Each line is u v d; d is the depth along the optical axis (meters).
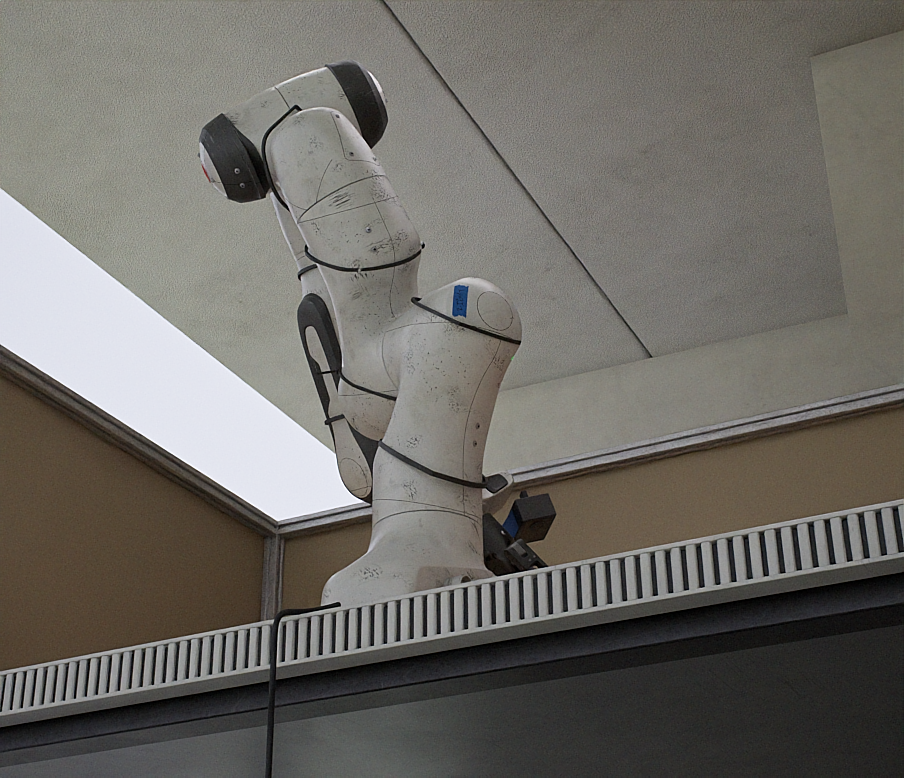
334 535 3.058
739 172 3.501
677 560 1.215
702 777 1.787
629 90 3.248
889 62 3.068
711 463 2.738
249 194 1.751
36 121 3.333
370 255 1.630
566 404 4.303
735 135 3.383
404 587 1.412
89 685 1.441
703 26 3.075
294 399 4.455
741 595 1.199
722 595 1.199
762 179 3.525
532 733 1.626
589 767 1.747
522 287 3.927
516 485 2.895
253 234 3.715
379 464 1.580
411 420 1.568
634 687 1.488
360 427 1.705
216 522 2.962
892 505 1.152
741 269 3.856
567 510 2.835
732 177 3.518
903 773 1.774
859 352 2.834
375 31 3.085
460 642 1.294
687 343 4.179
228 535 2.988
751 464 2.701
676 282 3.909
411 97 3.266
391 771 1.760
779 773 1.773
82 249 3.770
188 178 3.516
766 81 3.223
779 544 1.185
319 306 1.822
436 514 1.525
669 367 4.209
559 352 4.220
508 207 3.619
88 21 3.058
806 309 4.025
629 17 3.052
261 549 3.081
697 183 3.538
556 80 3.219
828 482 2.620
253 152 1.720
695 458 2.756
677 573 1.211
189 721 1.423
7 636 2.386
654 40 3.111
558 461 2.851
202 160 1.763
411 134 3.376
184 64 3.171
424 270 3.856
